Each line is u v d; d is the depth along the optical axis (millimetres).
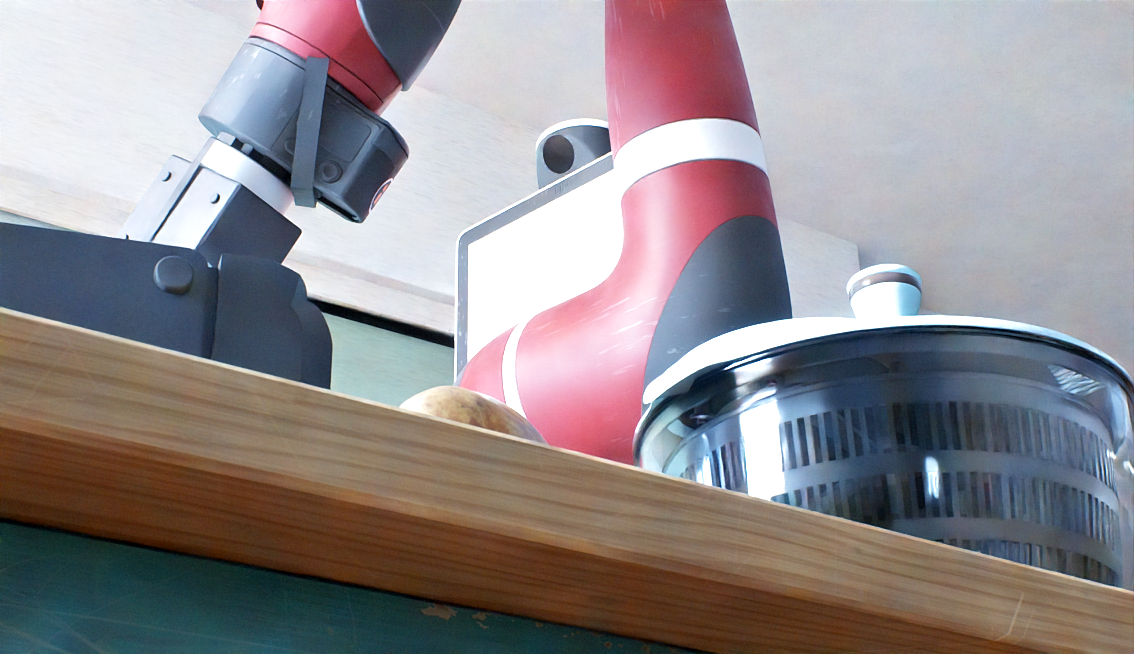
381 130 901
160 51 3173
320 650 498
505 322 1403
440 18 926
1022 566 602
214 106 899
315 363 617
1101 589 621
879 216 4013
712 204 1132
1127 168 3853
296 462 450
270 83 890
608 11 1224
